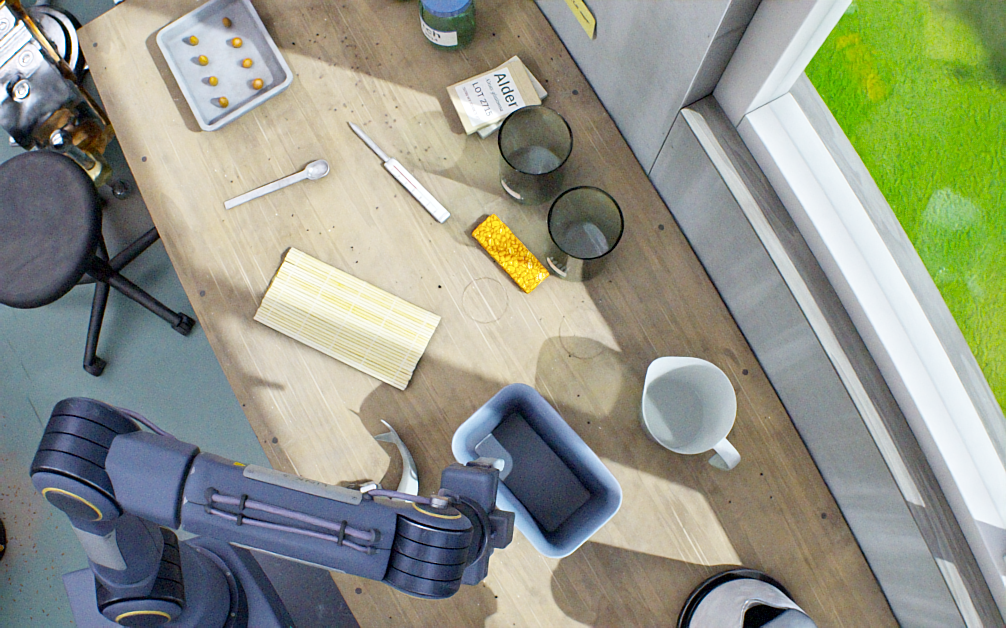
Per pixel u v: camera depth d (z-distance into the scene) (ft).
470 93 4.633
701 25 3.207
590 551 4.352
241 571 4.056
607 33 4.133
